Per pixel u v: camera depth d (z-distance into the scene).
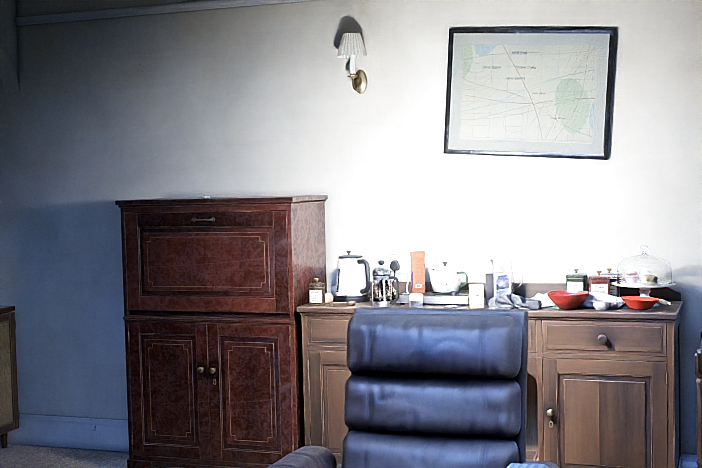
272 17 5.557
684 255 4.934
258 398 5.198
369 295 5.417
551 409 4.695
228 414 5.257
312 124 5.515
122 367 5.976
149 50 5.810
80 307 6.047
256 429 5.210
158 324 5.358
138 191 5.880
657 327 4.521
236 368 5.229
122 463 5.724
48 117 6.049
